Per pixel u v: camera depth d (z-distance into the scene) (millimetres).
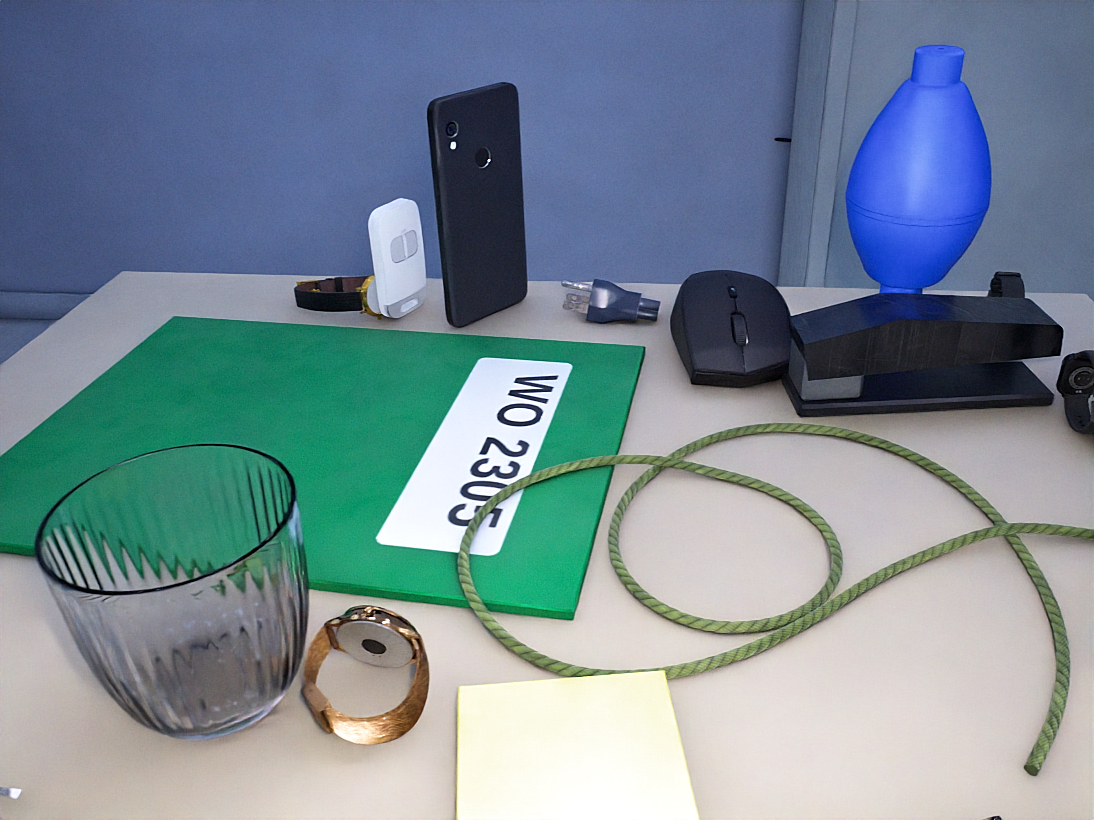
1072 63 1430
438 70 2025
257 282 720
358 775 338
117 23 2067
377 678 377
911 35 1441
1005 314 517
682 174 2066
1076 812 316
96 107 2169
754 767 336
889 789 326
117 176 2248
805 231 1683
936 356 516
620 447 512
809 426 515
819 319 527
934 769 332
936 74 515
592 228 2155
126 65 2111
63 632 405
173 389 570
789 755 339
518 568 421
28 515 467
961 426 518
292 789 334
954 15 1420
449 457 498
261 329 636
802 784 329
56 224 2335
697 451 506
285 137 2145
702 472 483
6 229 2360
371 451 506
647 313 633
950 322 506
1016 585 410
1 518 466
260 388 568
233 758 347
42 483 490
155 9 2041
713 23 1906
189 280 728
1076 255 1572
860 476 482
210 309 681
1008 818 315
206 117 2146
